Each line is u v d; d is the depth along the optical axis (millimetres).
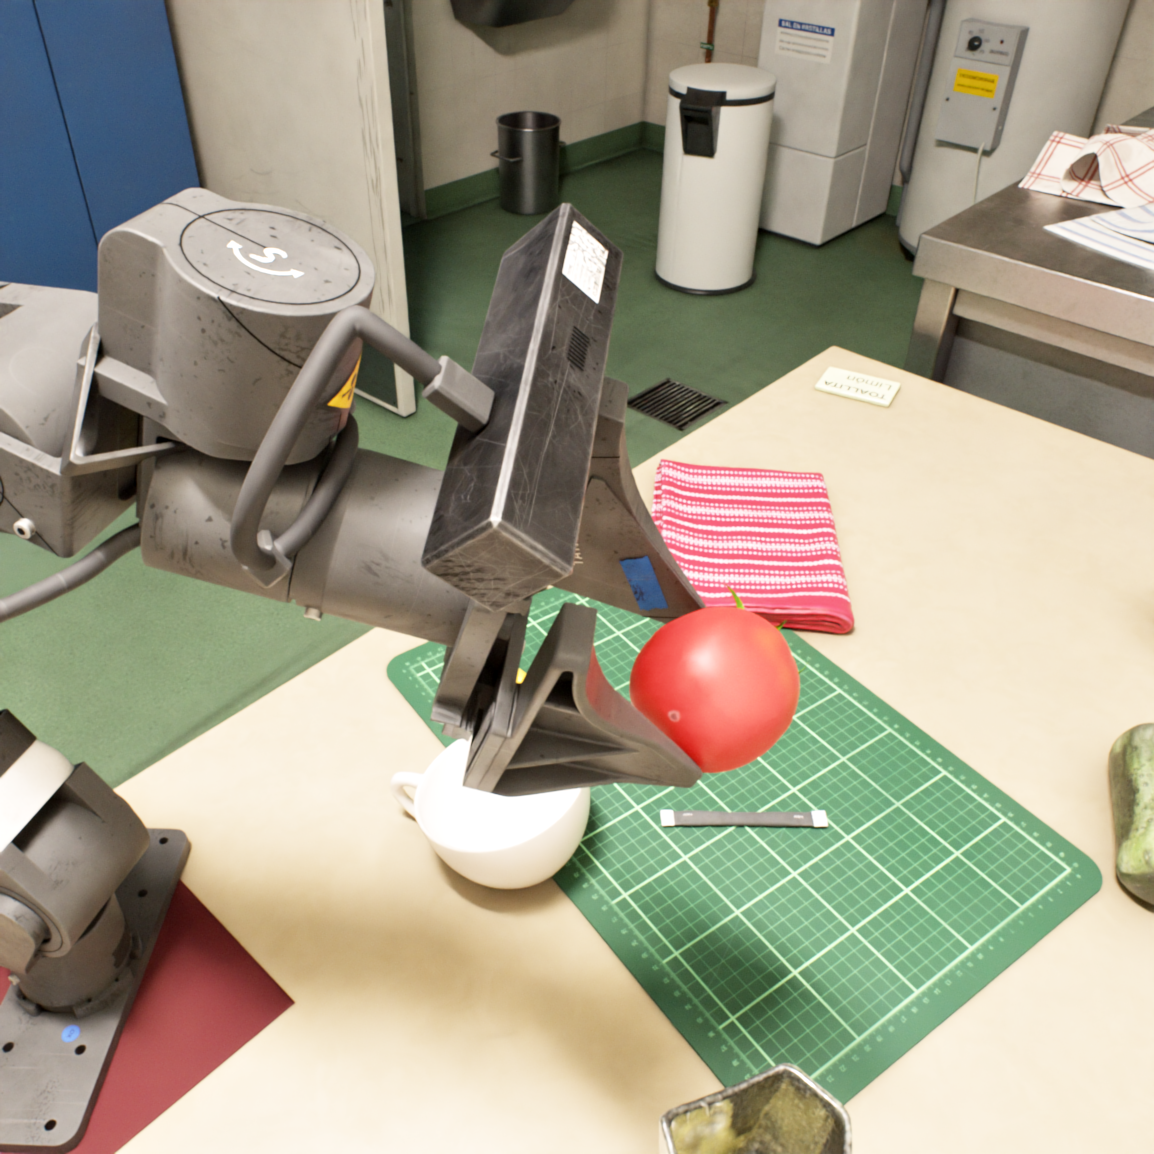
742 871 688
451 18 3474
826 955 641
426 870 689
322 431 311
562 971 633
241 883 680
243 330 276
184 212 294
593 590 426
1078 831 718
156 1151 551
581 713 322
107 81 2296
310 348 285
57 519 326
